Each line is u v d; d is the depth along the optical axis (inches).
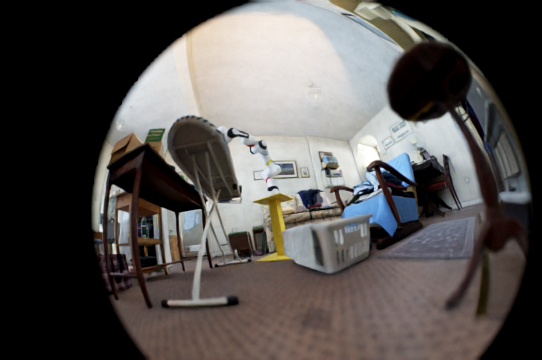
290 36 26.85
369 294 12.97
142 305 5.83
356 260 25.91
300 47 35.59
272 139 115.83
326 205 92.64
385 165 34.86
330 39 30.52
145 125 30.74
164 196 27.09
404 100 8.72
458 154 47.77
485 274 4.72
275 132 113.66
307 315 11.49
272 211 53.60
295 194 105.64
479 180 5.15
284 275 26.90
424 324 5.37
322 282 20.00
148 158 10.81
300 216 73.63
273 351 6.44
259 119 90.96
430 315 5.86
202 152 21.54
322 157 127.19
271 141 115.10
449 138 50.13
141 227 19.99
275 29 20.24
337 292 15.56
